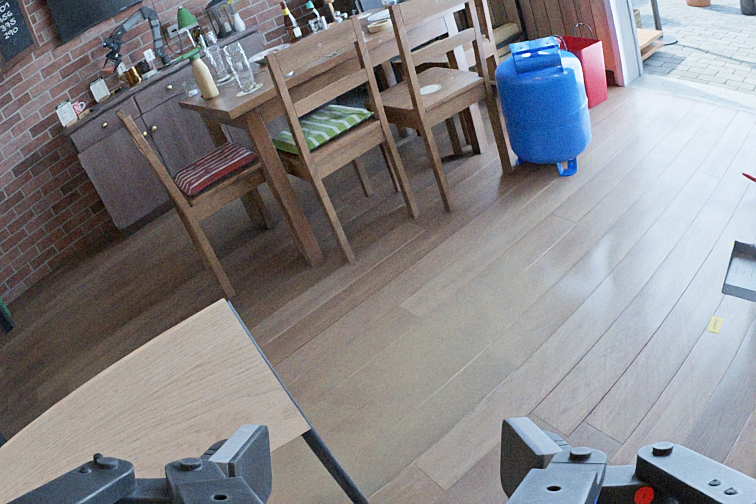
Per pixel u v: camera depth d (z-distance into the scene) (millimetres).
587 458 96
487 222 2010
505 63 2019
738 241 1360
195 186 1968
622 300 1439
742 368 1064
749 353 1086
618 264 1569
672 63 2758
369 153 2949
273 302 2040
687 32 3178
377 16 2251
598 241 1694
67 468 499
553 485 74
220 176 1994
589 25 2611
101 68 3078
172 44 3317
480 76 2045
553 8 2746
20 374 2233
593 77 2465
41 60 2795
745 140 1844
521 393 1311
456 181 2357
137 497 90
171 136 3120
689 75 2546
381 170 2709
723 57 2637
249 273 2286
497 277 1727
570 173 2091
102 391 517
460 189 2286
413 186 2451
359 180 2473
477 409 1319
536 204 1999
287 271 2196
